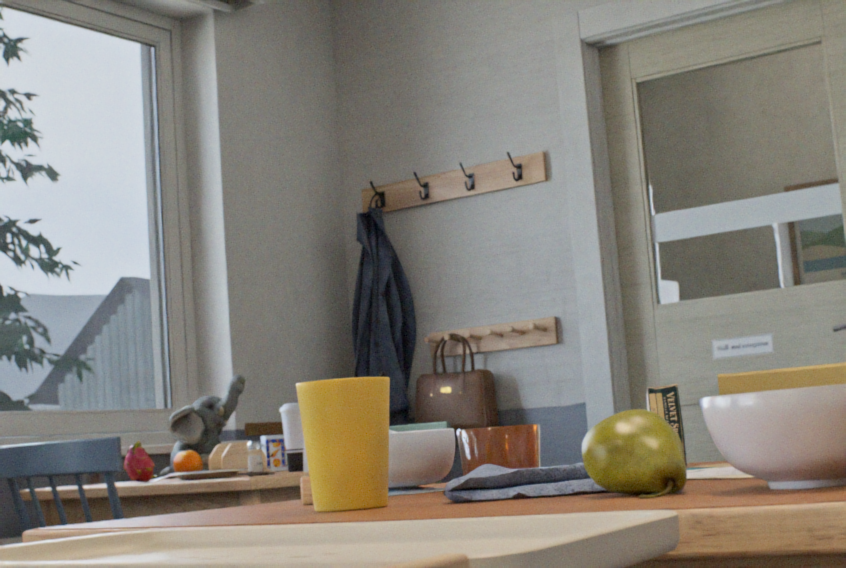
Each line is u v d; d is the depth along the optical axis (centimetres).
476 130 457.6
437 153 466.4
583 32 434.4
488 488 101.3
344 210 488.5
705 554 72.2
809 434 78.7
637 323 427.5
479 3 459.9
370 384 101.8
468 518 76.1
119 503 286.7
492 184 450.6
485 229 453.3
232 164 441.1
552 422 434.4
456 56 464.1
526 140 446.0
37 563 62.6
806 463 79.6
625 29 427.3
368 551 72.5
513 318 445.0
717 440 84.6
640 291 427.5
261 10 463.9
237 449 341.7
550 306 437.3
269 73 463.2
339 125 492.1
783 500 72.2
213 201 437.3
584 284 429.0
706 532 72.2
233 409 357.7
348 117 489.9
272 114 461.8
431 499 110.7
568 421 431.0
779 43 405.2
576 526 71.8
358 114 487.3
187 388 432.9
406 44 476.7
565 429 431.5
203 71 443.5
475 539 74.5
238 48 451.1
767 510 70.3
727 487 91.7
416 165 471.2
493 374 448.2
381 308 459.3
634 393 426.7
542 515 73.5
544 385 436.9
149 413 416.8
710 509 72.4
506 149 450.3
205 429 357.0
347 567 53.4
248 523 92.2
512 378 443.9
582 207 431.0
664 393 141.8
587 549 56.7
